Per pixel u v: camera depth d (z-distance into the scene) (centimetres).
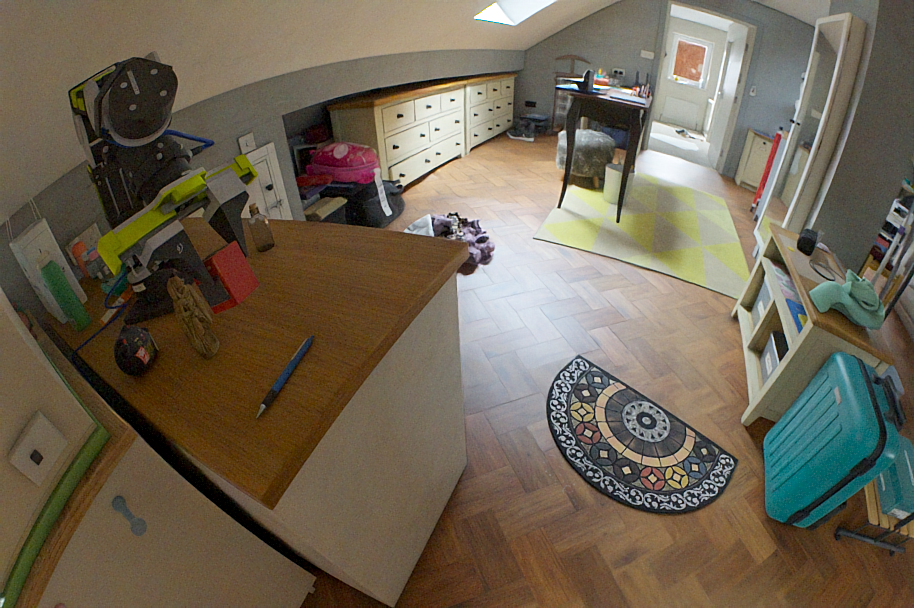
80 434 29.0
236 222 29.9
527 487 116.9
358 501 58.6
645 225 233.2
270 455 37.6
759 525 106.6
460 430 102.7
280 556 74.6
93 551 30.2
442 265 59.7
